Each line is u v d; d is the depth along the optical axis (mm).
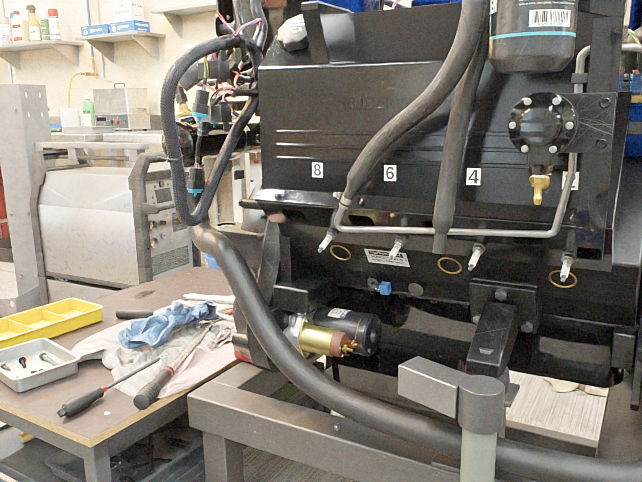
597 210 737
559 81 772
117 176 2245
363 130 924
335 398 1007
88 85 4194
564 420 1959
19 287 2660
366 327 1111
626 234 870
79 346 1476
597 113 711
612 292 896
